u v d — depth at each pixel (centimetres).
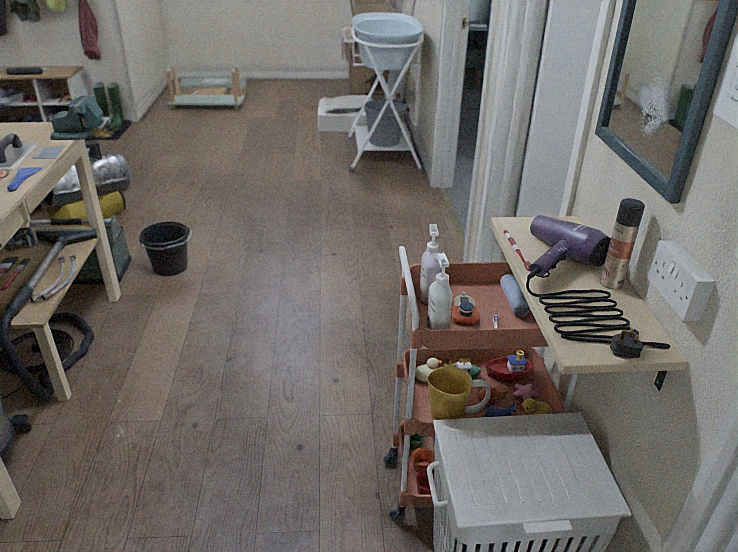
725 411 104.4
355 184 396.9
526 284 132.3
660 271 118.3
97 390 232.7
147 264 309.8
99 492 193.8
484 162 264.4
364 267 311.5
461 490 133.4
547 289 134.6
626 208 125.3
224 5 566.8
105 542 179.0
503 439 145.7
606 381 150.4
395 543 181.2
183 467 203.1
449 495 134.7
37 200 205.2
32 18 436.3
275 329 267.0
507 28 223.7
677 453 119.4
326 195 382.1
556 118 238.3
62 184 317.0
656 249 119.5
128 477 199.0
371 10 521.4
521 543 132.5
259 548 178.8
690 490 112.3
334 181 400.2
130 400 228.7
